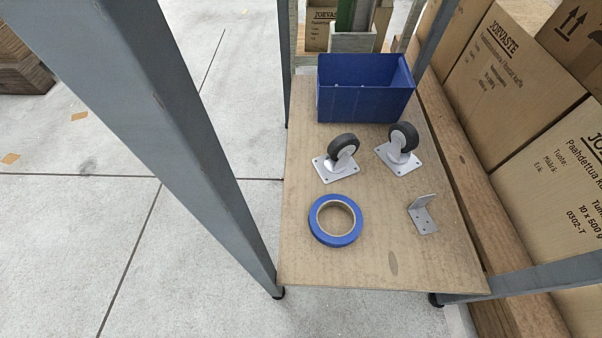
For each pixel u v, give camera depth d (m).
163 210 0.802
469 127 0.752
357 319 0.617
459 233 0.495
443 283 0.444
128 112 0.089
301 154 0.619
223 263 0.702
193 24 1.527
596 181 0.434
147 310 0.639
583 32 0.456
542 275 0.349
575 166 0.467
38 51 0.070
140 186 0.856
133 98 0.083
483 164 0.695
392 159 0.588
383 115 0.647
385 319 0.616
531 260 0.556
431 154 0.610
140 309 0.641
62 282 0.684
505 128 0.621
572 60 0.476
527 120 0.564
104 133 1.007
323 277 0.453
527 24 0.590
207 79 1.201
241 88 1.154
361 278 0.451
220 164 0.147
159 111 0.088
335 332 0.603
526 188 0.564
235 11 1.618
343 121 0.673
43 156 0.943
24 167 0.915
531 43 0.559
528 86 0.562
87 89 0.081
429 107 0.846
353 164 0.594
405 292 0.650
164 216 0.789
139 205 0.814
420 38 1.071
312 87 0.770
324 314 0.625
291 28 0.799
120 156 0.936
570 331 0.476
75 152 0.952
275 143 0.955
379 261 0.467
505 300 0.514
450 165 0.707
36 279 0.691
